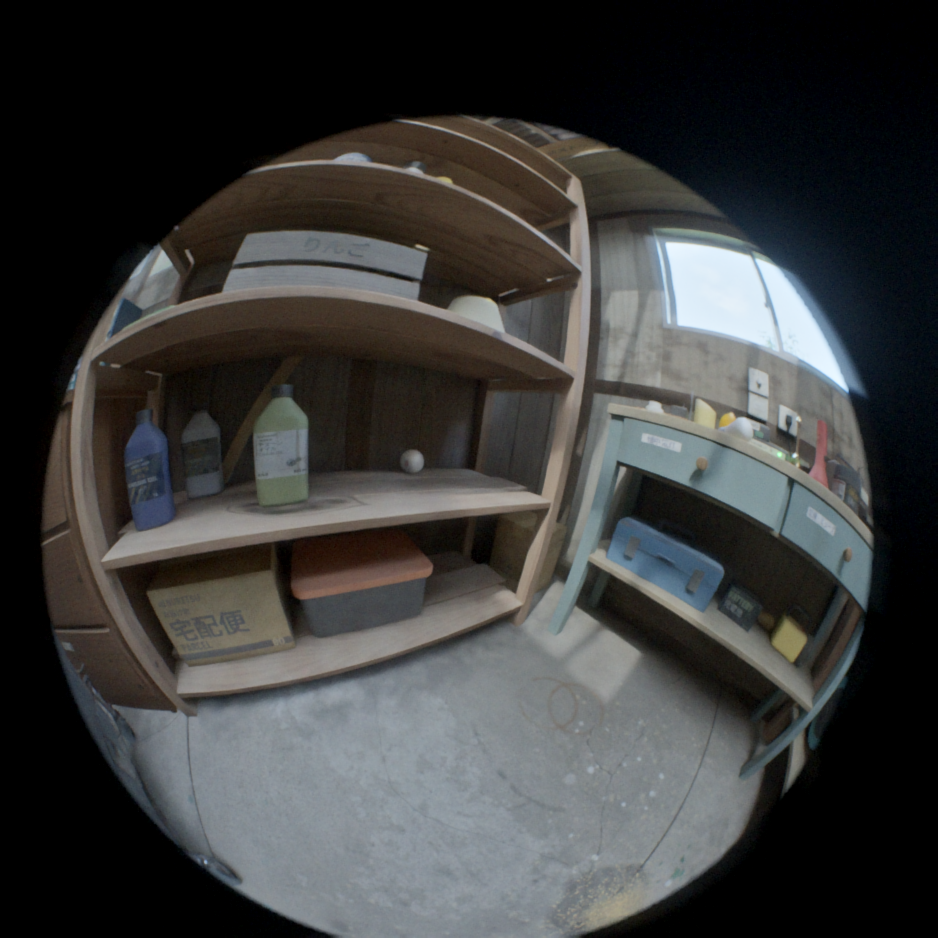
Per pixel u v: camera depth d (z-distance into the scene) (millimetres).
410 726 497
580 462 1045
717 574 415
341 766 362
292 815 209
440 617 730
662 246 318
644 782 305
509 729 512
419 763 411
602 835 205
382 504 484
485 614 766
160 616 267
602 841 189
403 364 689
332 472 704
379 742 442
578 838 216
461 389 835
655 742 408
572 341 517
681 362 545
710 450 360
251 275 161
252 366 443
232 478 538
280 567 616
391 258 279
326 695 523
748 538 468
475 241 362
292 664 477
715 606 478
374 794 320
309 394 580
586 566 731
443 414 843
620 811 252
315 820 220
